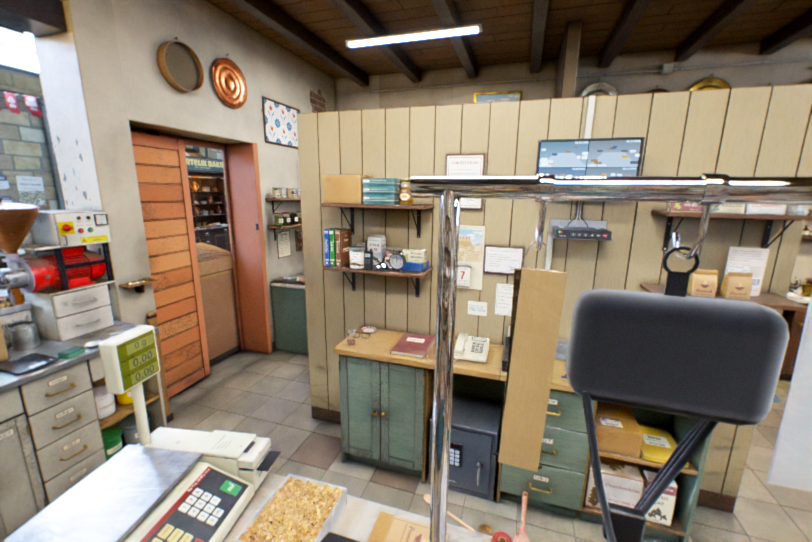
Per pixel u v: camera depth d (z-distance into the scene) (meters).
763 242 1.769
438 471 0.420
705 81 3.692
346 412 2.287
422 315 2.403
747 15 3.025
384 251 2.339
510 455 0.424
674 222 1.869
